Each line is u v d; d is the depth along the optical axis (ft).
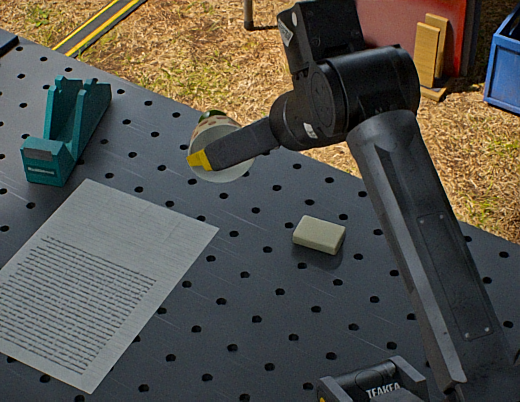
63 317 4.202
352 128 2.605
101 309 4.231
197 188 4.731
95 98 4.953
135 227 4.559
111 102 5.177
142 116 5.097
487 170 8.362
